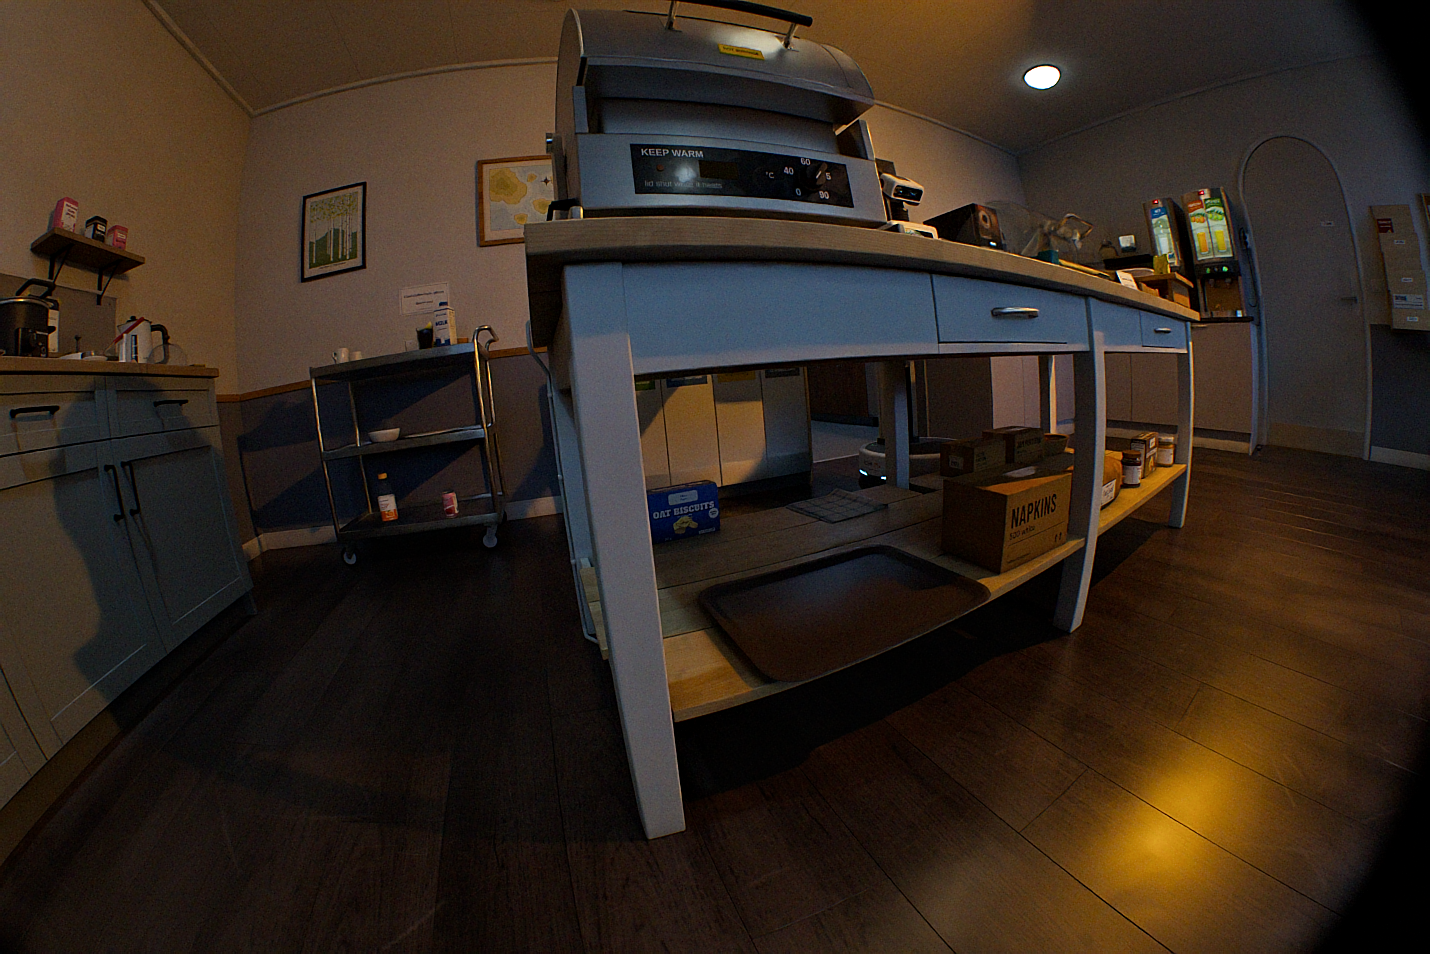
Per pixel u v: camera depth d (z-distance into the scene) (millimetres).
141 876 208
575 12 422
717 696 529
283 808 491
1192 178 1549
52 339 650
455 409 2304
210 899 250
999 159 3116
